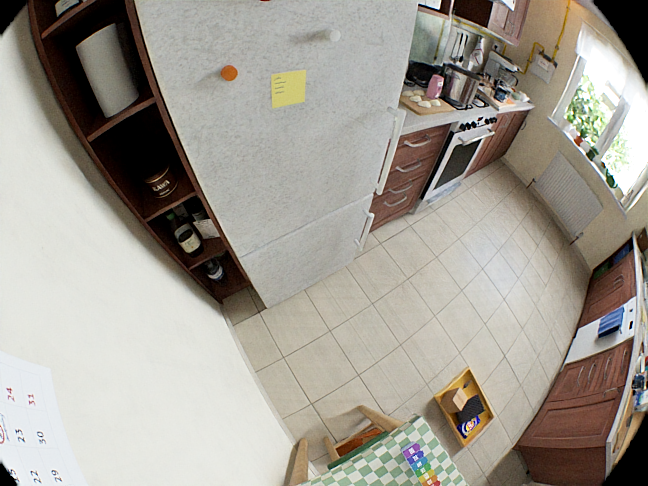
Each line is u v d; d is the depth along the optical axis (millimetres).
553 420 611
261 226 721
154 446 217
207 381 580
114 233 440
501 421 920
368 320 1337
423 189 1469
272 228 760
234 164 492
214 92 338
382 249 1570
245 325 1323
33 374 89
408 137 917
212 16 220
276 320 1341
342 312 1364
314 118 504
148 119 766
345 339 1285
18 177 130
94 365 207
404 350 1241
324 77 421
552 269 1454
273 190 628
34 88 128
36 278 152
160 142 852
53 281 187
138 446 187
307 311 1369
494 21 684
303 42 333
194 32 229
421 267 1501
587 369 621
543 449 496
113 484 96
